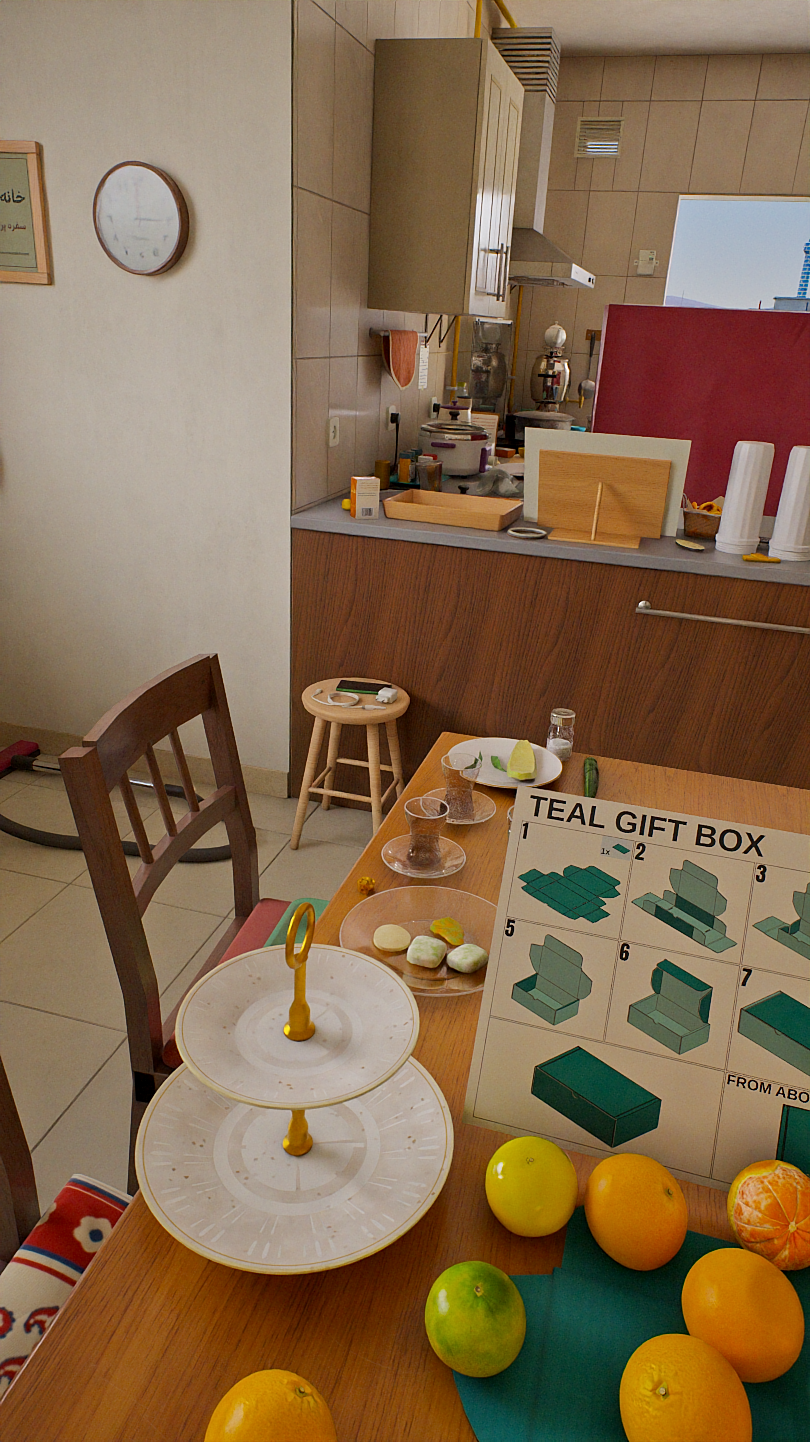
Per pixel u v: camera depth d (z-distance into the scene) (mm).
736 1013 802
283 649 2858
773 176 4864
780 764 2572
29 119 2504
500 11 4054
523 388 5551
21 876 2542
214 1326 680
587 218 5152
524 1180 737
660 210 5048
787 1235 714
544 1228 733
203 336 2583
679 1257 747
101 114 2450
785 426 3024
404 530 2602
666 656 2551
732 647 2495
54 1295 968
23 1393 633
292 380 2559
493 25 3980
